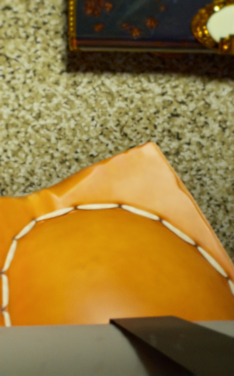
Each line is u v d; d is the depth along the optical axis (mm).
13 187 233
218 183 230
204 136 226
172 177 209
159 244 192
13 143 230
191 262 193
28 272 183
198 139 227
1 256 187
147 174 209
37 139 229
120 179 209
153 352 105
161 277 183
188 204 208
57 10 219
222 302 192
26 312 179
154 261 186
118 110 226
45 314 177
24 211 201
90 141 228
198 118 225
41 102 226
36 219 203
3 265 187
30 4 219
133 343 111
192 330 109
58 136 228
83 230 190
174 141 227
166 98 224
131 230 192
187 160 228
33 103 226
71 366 98
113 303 176
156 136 227
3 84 225
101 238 187
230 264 204
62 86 225
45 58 223
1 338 119
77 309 176
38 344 112
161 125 226
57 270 181
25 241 192
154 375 93
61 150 230
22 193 234
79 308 176
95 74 223
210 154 228
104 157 229
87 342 113
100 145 229
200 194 231
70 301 177
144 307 177
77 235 188
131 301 177
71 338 116
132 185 209
